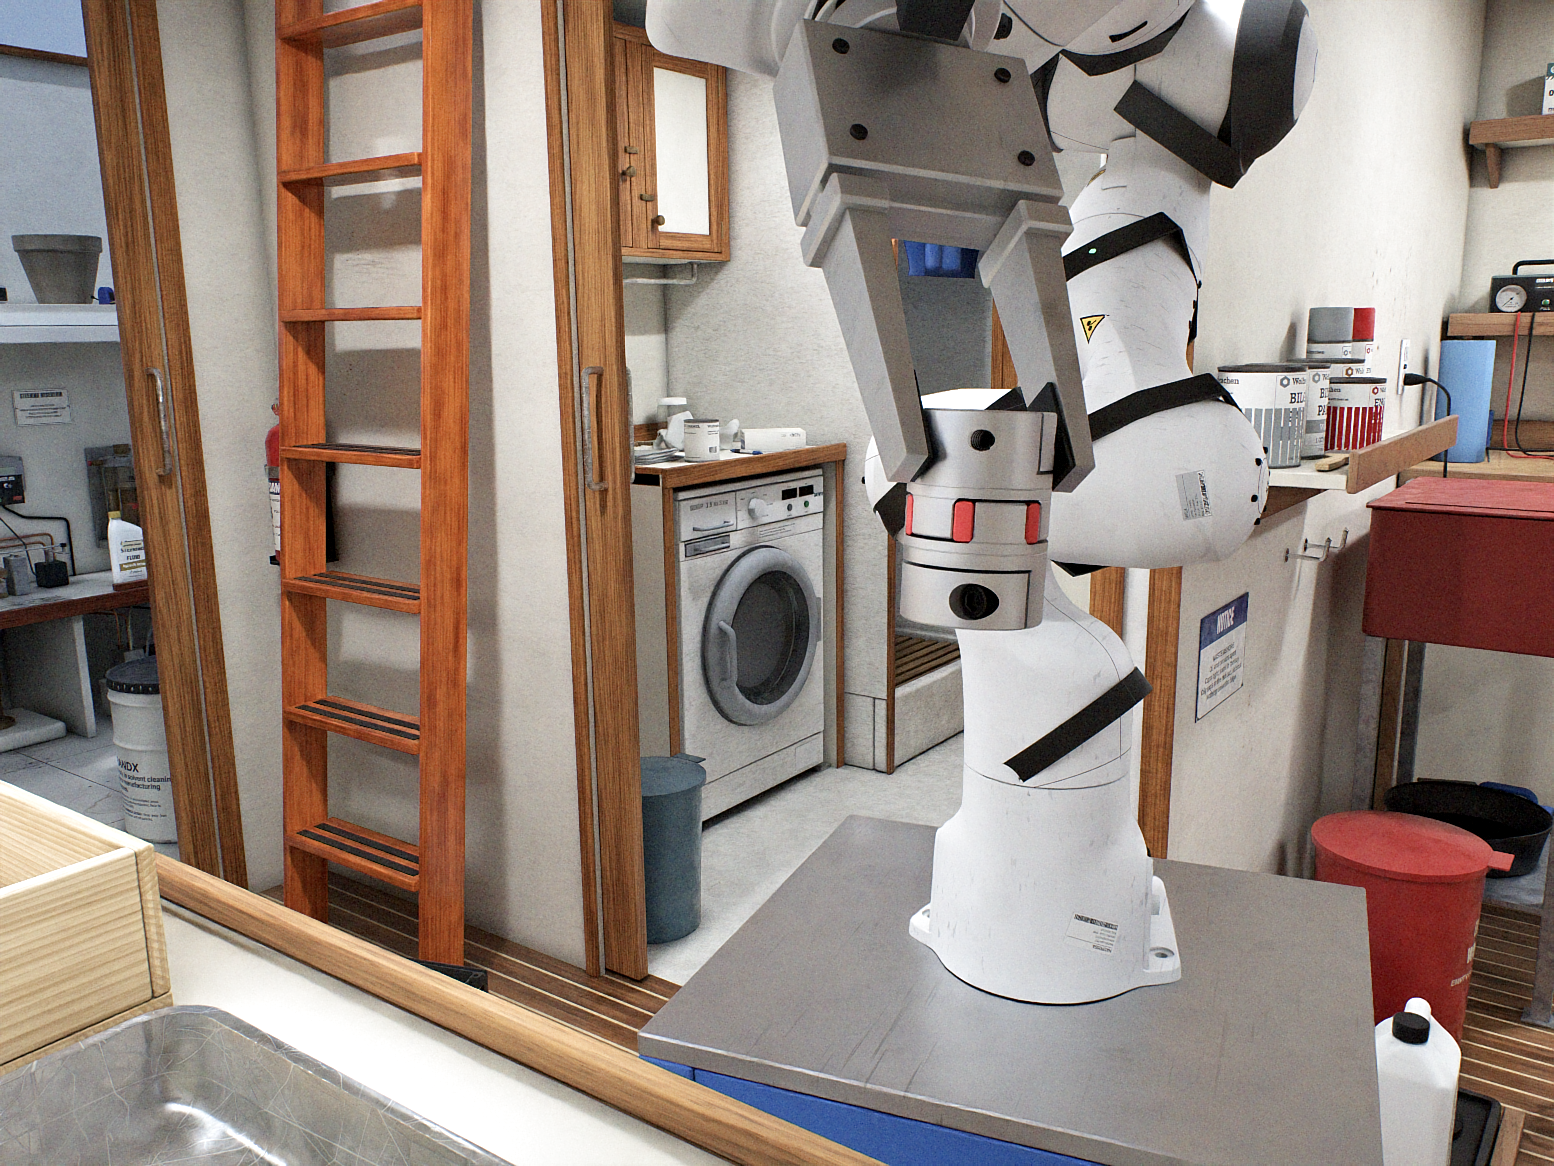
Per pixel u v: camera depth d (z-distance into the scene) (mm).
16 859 673
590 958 2443
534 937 2551
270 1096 505
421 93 2323
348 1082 483
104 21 2386
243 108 2609
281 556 2460
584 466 2266
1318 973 855
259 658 2775
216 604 2667
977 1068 751
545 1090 545
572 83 2129
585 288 2191
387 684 2693
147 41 2427
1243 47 842
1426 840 2085
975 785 842
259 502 2734
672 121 3296
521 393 2305
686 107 3334
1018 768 812
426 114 2114
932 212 431
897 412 379
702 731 3091
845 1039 783
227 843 2748
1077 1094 724
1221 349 1711
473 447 2406
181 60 2495
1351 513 2471
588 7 2081
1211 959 876
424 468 2191
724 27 472
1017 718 806
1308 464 1631
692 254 3408
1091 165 3698
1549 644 2128
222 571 2682
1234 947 892
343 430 2631
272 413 2736
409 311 2163
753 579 3119
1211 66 853
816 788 3434
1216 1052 764
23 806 656
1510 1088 2057
